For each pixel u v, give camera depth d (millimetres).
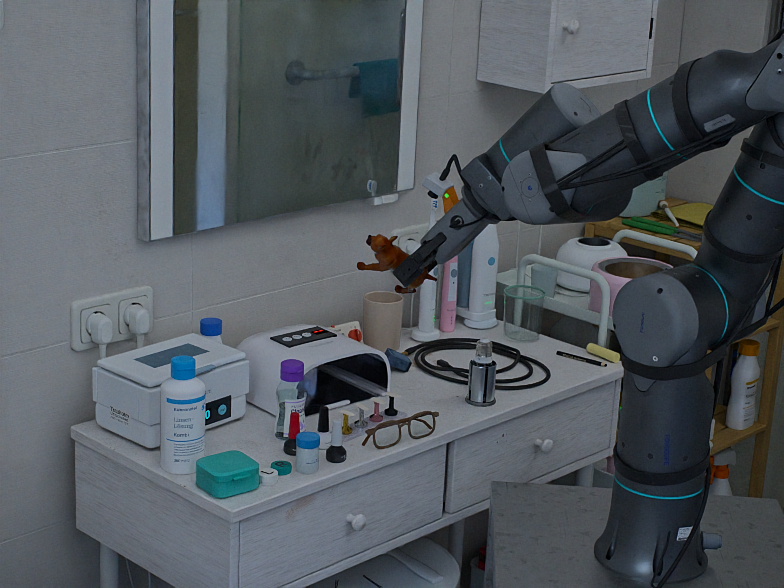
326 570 2271
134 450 2257
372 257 2796
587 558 2156
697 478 2085
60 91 2225
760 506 2347
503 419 2477
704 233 2029
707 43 3291
